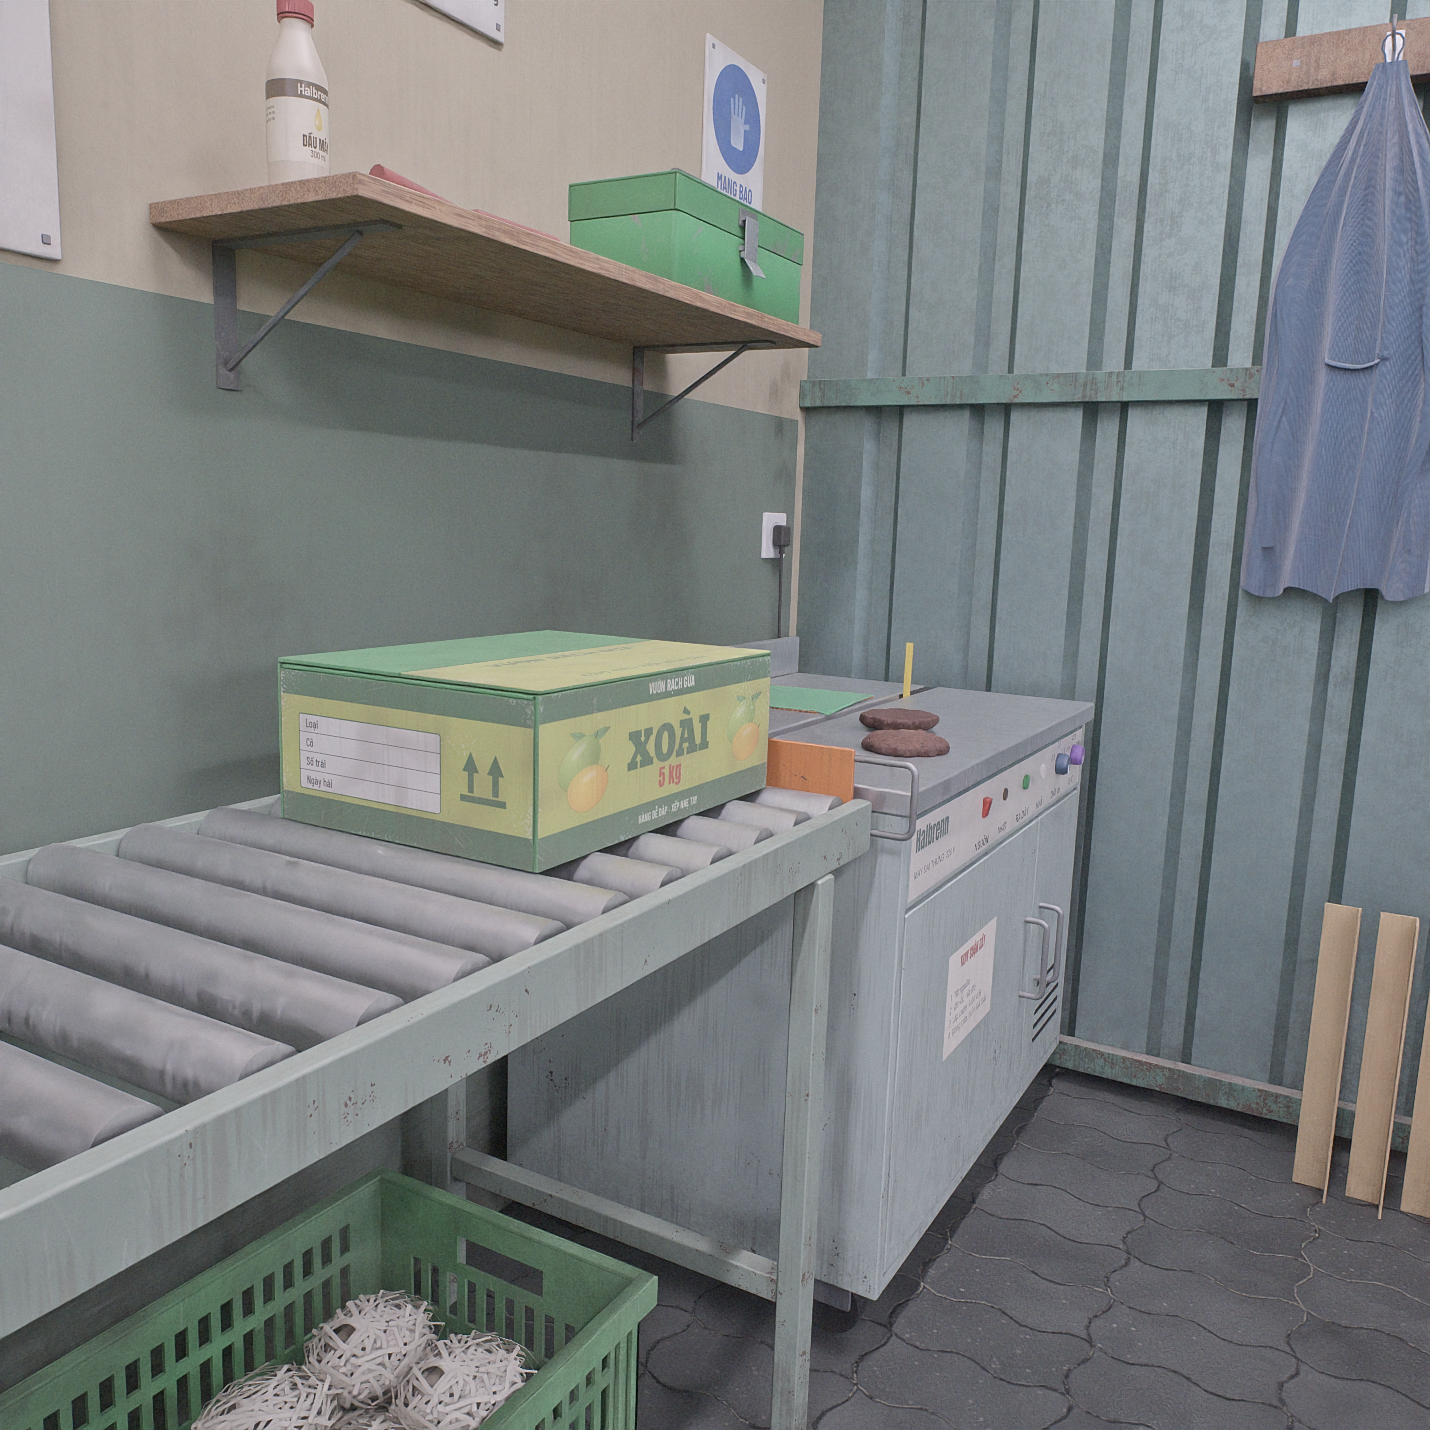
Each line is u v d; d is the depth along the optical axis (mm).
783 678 2227
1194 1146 2009
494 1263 1633
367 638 1412
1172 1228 1770
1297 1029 2060
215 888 908
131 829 1072
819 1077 1247
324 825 1088
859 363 2274
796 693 2011
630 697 1061
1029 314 2107
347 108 1306
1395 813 1919
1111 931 2168
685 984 1503
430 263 1253
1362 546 1807
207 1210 591
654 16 1773
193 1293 1095
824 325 2300
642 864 1010
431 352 1452
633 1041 1554
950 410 2198
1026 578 2166
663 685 1107
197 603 1209
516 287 1371
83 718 1117
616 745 1050
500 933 858
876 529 2329
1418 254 1726
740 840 1132
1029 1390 1427
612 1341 1076
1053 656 2159
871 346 2263
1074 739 1996
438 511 1492
